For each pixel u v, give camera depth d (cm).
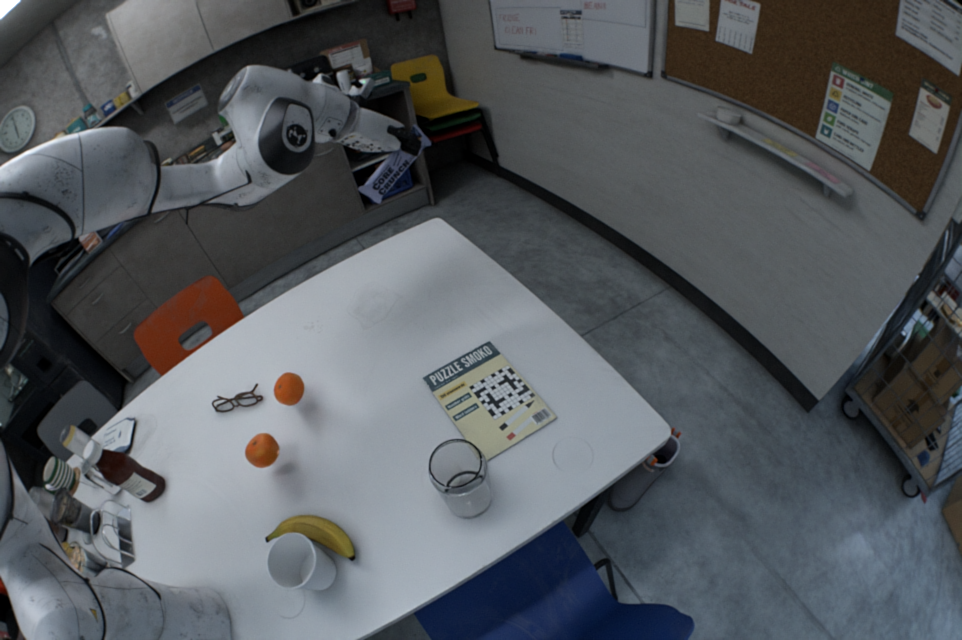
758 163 96.3
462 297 82.9
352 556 55.5
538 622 76.3
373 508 61.7
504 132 213.1
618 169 159.8
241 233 181.6
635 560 119.8
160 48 85.4
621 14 90.1
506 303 80.5
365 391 73.4
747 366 150.7
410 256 93.1
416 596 54.1
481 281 84.9
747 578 109.6
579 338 73.8
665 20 78.9
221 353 85.9
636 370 156.0
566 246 201.0
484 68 180.6
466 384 70.7
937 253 77.7
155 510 65.9
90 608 25.5
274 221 188.6
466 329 78.0
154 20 69.0
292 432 70.9
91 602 26.5
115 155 18.8
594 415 65.3
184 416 77.5
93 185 18.3
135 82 91.3
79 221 19.4
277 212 185.5
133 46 73.5
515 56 154.5
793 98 65.7
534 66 150.9
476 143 247.8
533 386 69.5
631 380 153.9
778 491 122.2
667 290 177.5
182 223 154.6
